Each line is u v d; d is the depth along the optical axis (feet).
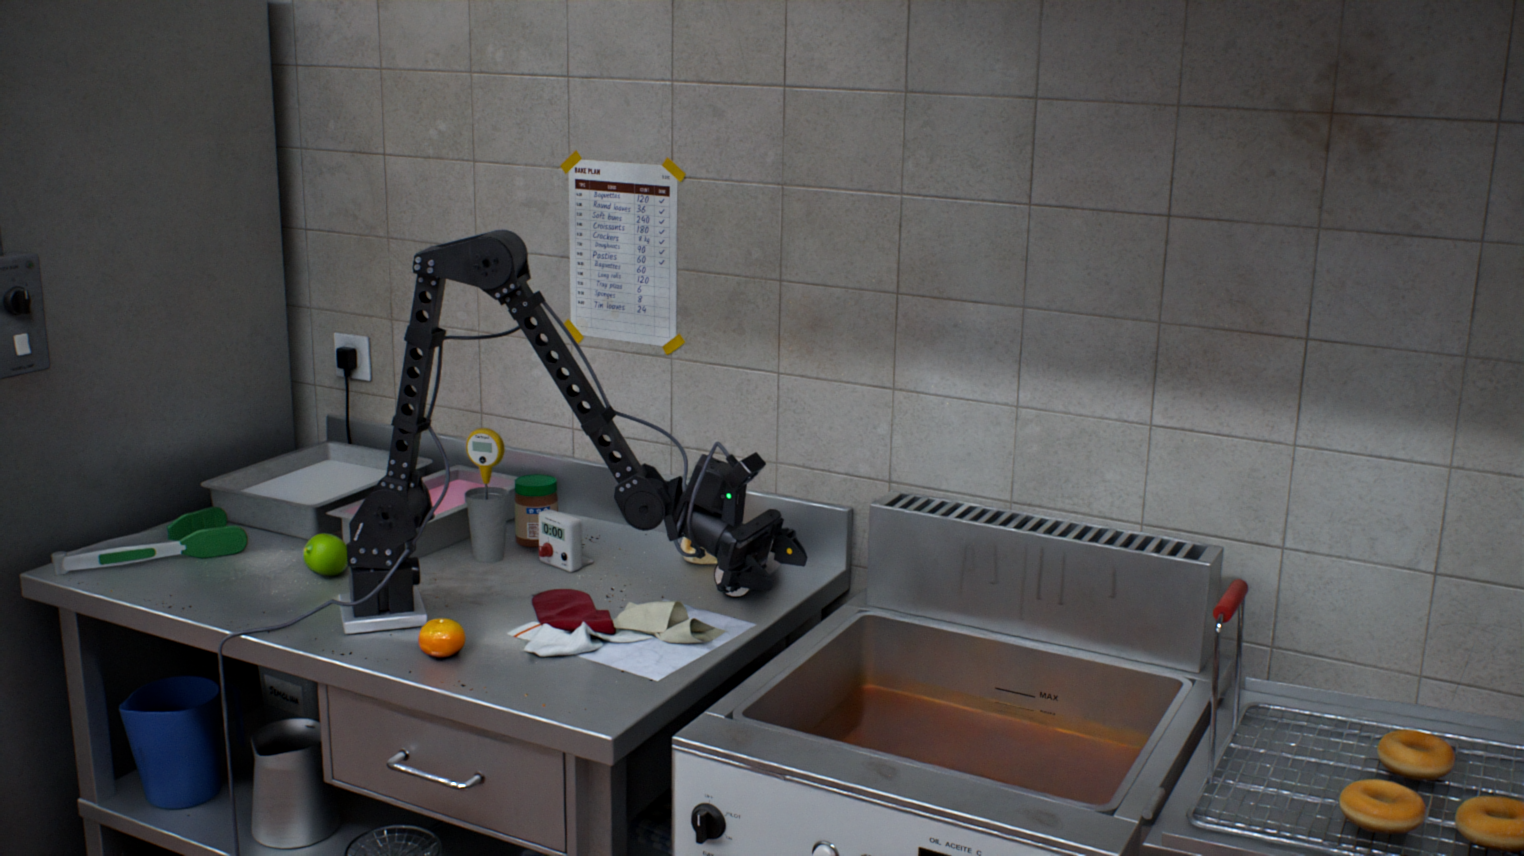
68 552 7.806
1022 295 7.340
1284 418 6.892
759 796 6.040
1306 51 6.499
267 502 8.374
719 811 6.141
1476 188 6.311
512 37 8.365
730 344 8.161
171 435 8.685
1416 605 6.805
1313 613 7.030
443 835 7.902
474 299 8.899
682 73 7.926
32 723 8.112
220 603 7.434
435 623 6.849
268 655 7.007
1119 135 6.951
